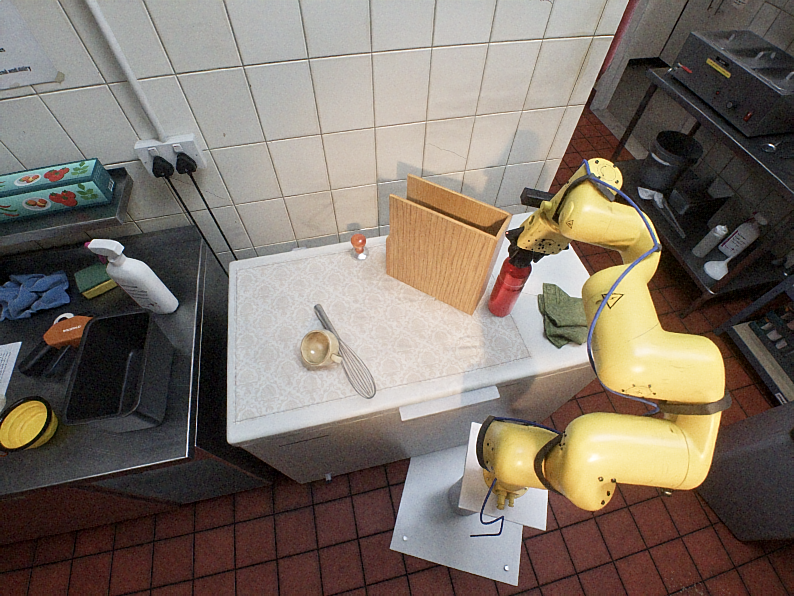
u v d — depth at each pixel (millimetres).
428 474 1601
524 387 1083
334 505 1540
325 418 907
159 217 1145
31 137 863
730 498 1423
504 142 1219
